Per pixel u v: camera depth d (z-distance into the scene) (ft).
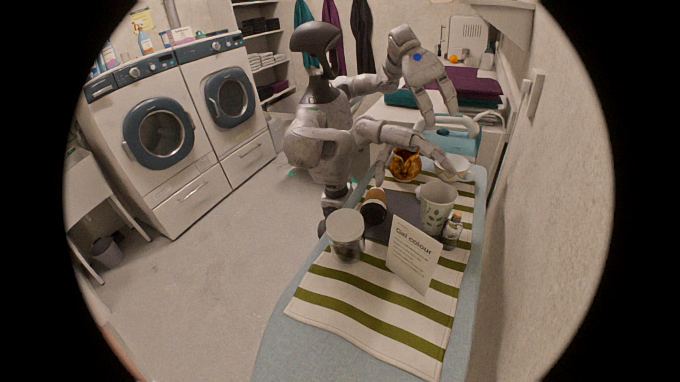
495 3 2.181
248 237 6.036
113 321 4.352
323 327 1.391
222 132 6.819
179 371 3.616
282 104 6.437
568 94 1.238
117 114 4.334
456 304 1.398
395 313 1.411
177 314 4.502
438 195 1.816
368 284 1.584
